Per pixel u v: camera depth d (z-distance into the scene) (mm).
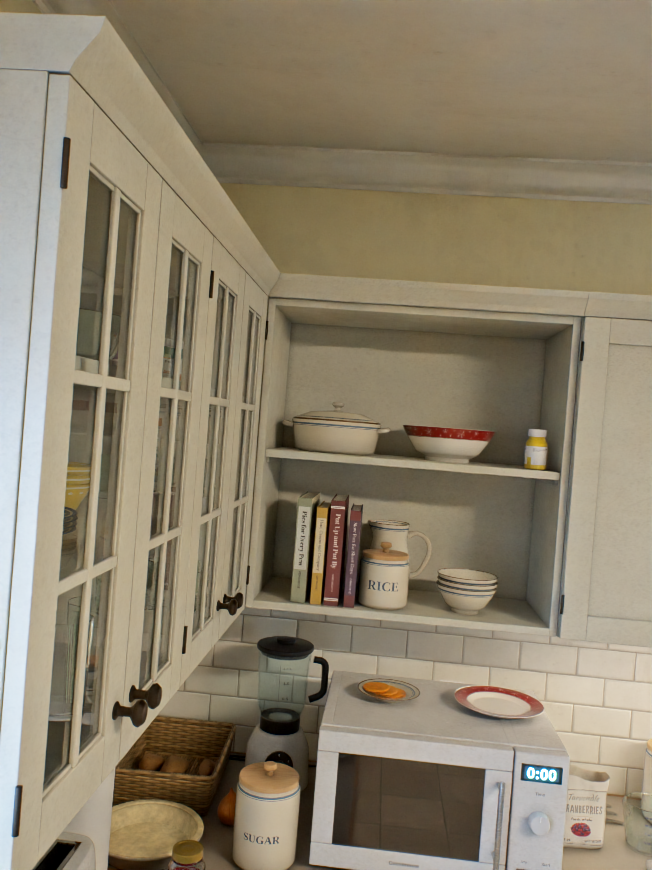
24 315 696
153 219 955
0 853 700
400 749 1608
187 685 2185
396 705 1798
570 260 2103
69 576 788
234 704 2174
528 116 1782
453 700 1862
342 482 2147
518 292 1763
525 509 2107
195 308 1202
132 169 870
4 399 698
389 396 2137
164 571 1129
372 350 2140
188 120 1963
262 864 1590
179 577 1213
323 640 2154
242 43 1541
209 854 1659
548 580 1852
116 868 1583
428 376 2128
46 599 729
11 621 699
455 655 2124
